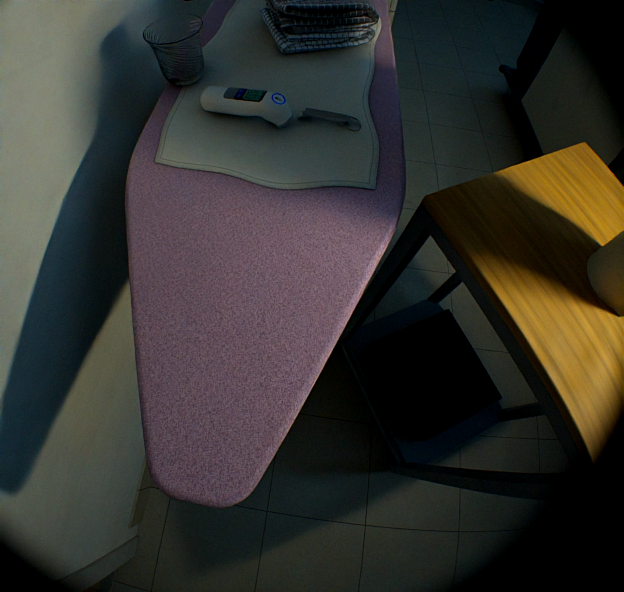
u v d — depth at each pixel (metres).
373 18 0.535
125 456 0.820
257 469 0.281
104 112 0.564
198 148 0.459
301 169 0.438
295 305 0.350
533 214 0.450
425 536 0.912
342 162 0.443
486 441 1.034
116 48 0.561
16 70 0.364
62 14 0.416
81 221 0.548
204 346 0.332
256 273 0.369
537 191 0.470
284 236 0.391
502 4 2.561
